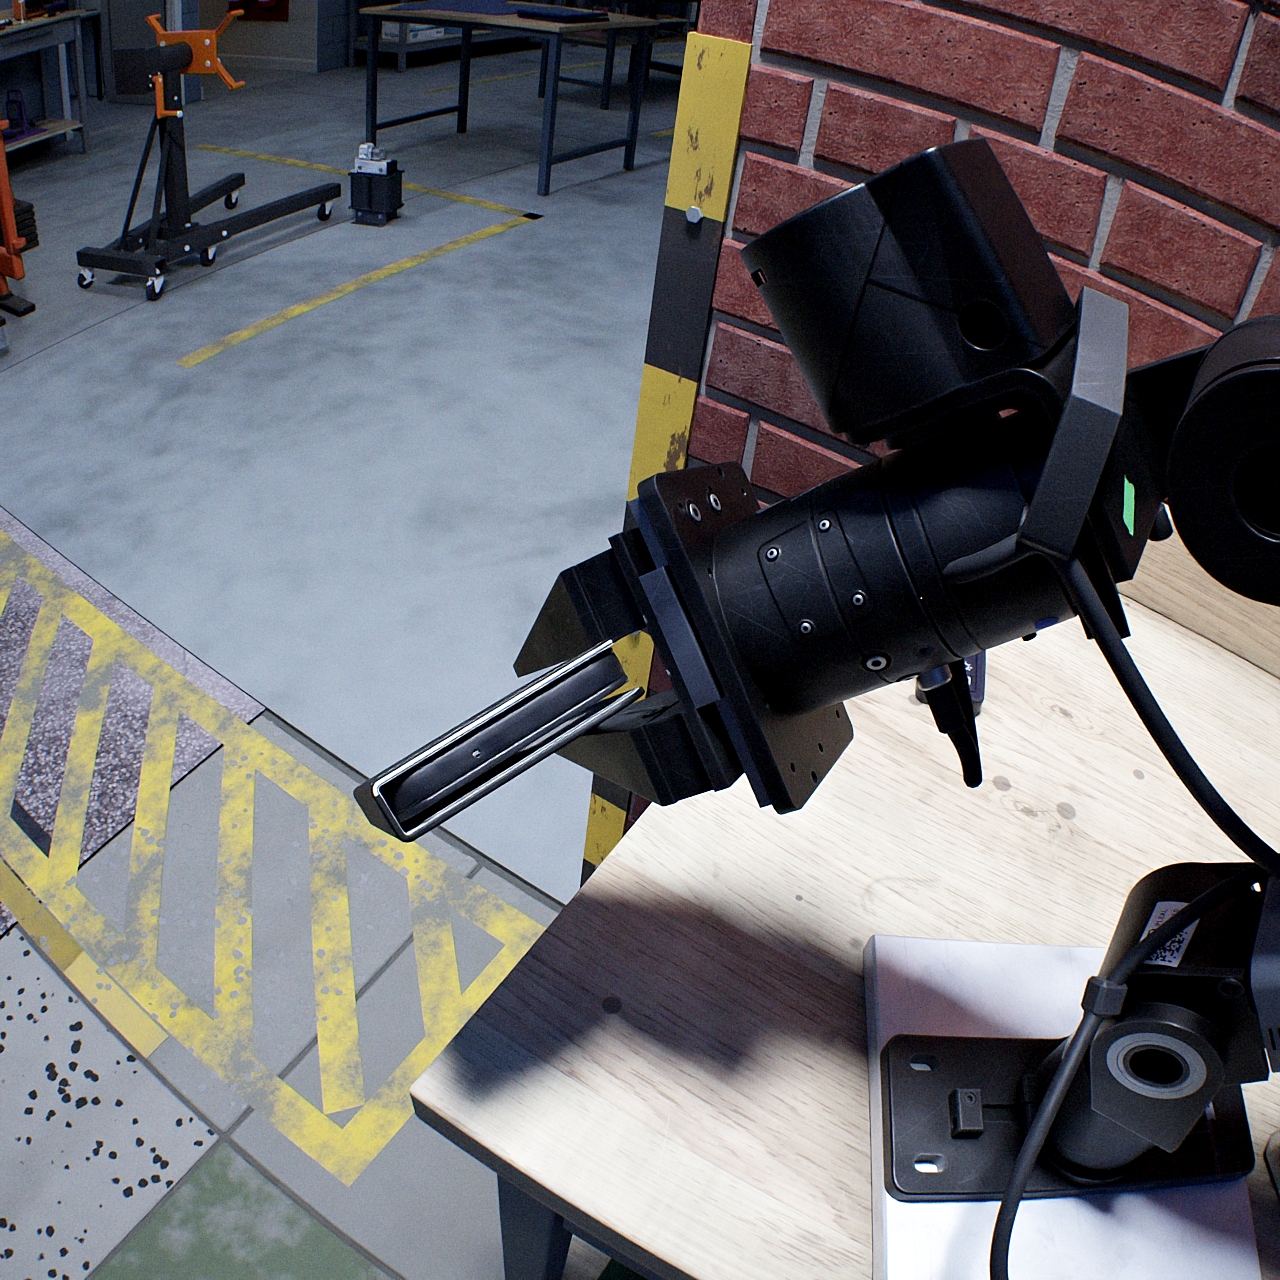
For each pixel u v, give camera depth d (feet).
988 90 1.789
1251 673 2.105
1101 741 1.872
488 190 12.942
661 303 2.584
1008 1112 1.210
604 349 9.302
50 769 4.987
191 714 5.433
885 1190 1.140
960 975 1.394
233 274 10.154
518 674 1.197
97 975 4.148
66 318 9.200
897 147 1.987
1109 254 1.859
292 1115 3.848
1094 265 1.908
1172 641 2.151
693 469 0.945
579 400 8.495
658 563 0.897
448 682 5.867
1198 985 0.864
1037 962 1.418
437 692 5.798
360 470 7.388
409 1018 4.292
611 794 4.034
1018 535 0.719
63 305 9.457
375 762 5.362
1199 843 1.694
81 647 5.704
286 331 9.093
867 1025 1.369
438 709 5.702
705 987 1.405
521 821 5.196
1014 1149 1.155
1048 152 1.805
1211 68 1.478
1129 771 1.818
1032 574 0.761
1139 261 1.827
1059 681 1.991
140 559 6.380
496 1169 1.245
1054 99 1.729
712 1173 1.194
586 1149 1.203
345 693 5.706
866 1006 1.393
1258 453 0.612
